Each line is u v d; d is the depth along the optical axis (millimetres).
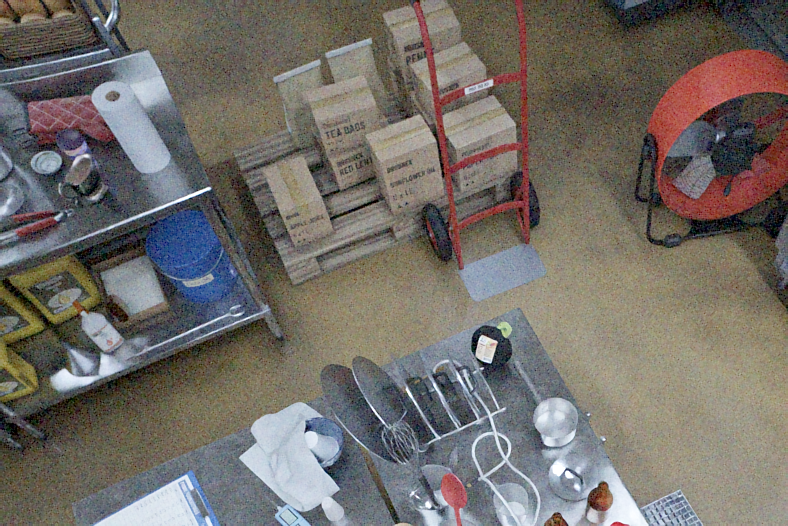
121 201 2349
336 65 3173
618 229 3363
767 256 3285
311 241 3196
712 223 3312
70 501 2933
